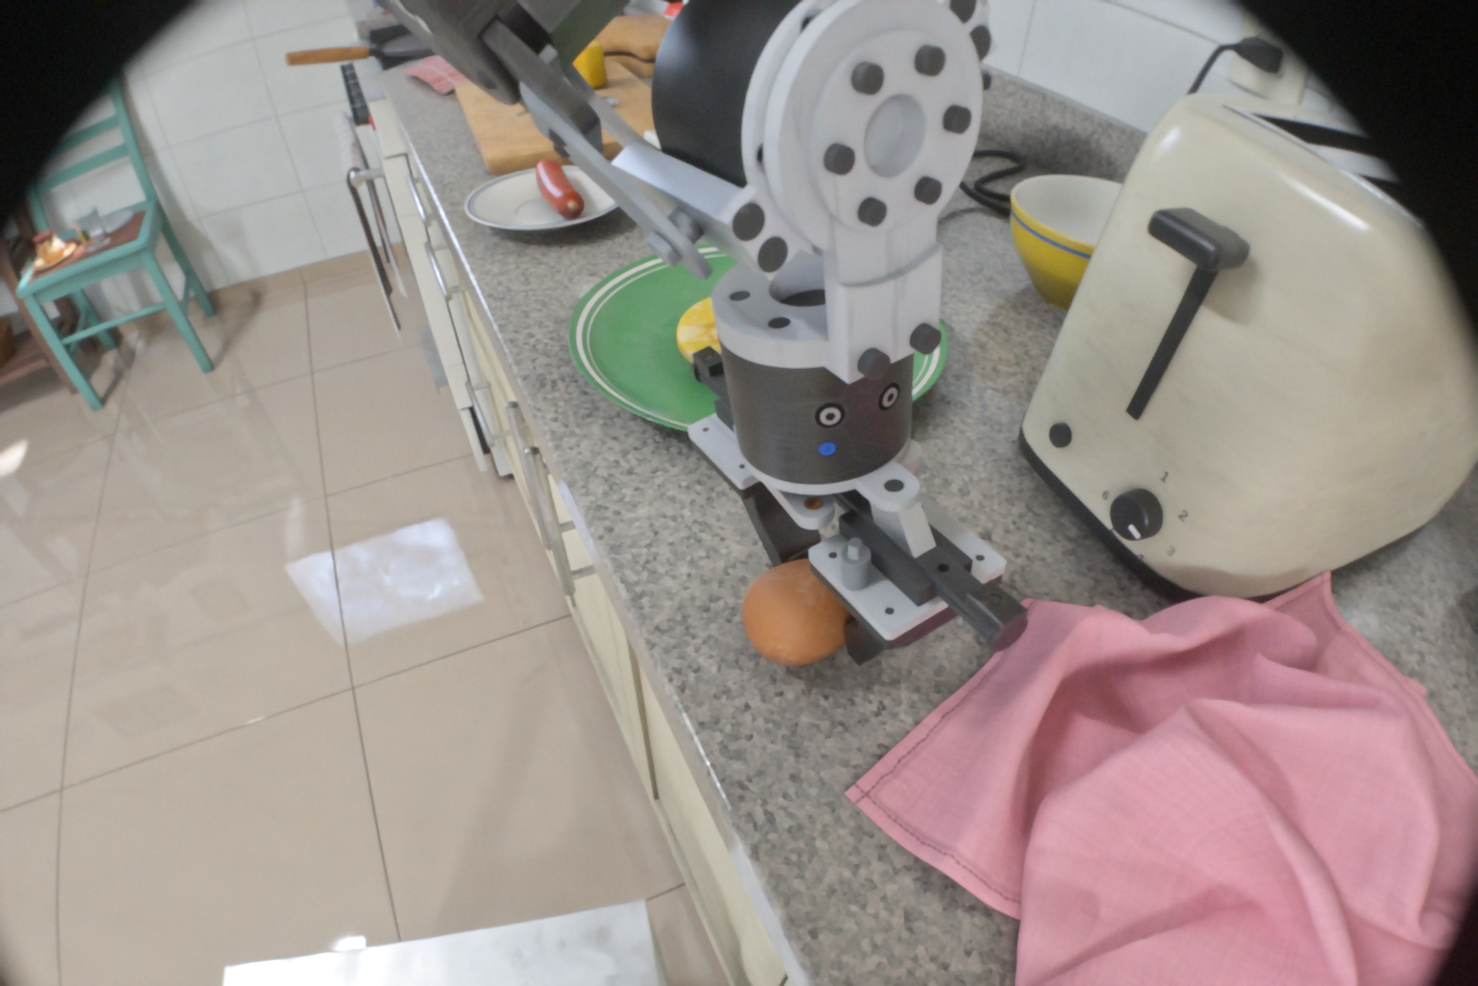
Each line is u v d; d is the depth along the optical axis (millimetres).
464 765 1239
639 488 373
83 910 1047
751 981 692
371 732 1277
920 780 268
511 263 533
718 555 344
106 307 2101
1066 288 465
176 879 1094
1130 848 238
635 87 789
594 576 757
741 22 126
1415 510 309
